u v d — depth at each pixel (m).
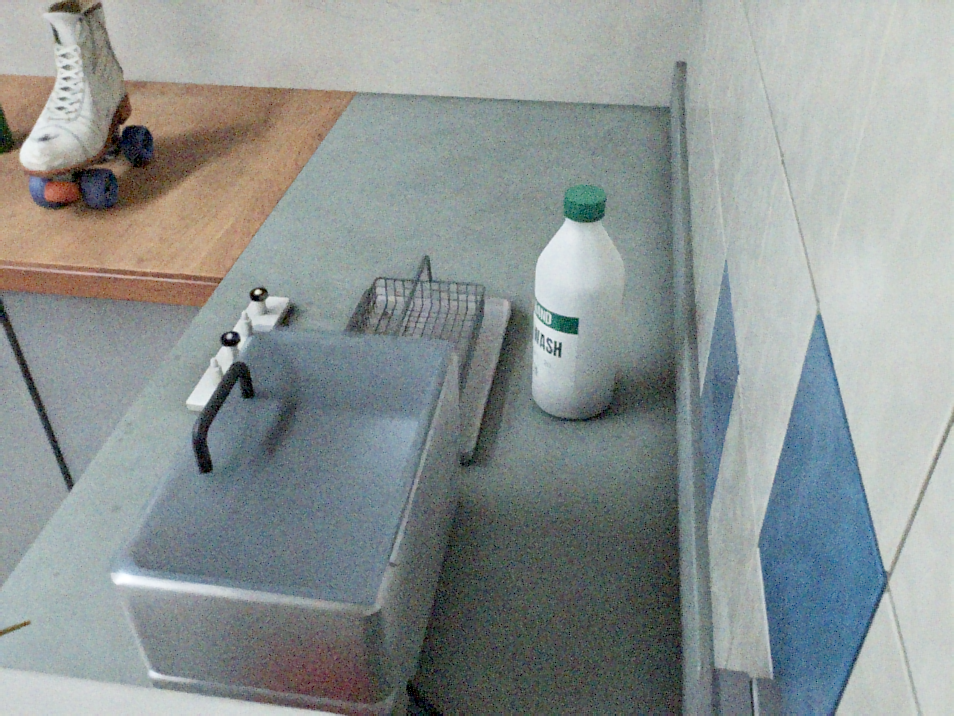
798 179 0.464
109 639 0.719
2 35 1.706
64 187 1.242
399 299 1.094
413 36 1.583
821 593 0.348
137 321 1.311
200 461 0.607
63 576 0.770
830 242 0.385
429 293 1.083
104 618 0.735
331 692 0.585
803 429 0.402
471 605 0.741
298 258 1.185
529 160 1.414
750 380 0.555
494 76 1.602
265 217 1.275
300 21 1.599
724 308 0.705
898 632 0.265
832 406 0.356
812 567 0.365
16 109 1.606
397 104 1.604
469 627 0.724
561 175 1.371
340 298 1.108
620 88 1.579
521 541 0.795
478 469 0.867
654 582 0.758
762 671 0.445
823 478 0.360
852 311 0.340
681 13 1.489
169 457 0.886
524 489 0.846
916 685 0.245
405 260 1.178
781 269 0.486
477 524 0.811
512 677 0.688
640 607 0.738
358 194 1.328
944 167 0.257
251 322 1.017
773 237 0.519
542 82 1.595
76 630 0.726
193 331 1.055
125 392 1.402
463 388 0.932
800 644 0.374
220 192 1.339
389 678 0.580
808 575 0.371
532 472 0.863
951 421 0.240
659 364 0.995
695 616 0.636
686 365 0.865
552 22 1.531
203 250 1.204
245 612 0.547
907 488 0.264
